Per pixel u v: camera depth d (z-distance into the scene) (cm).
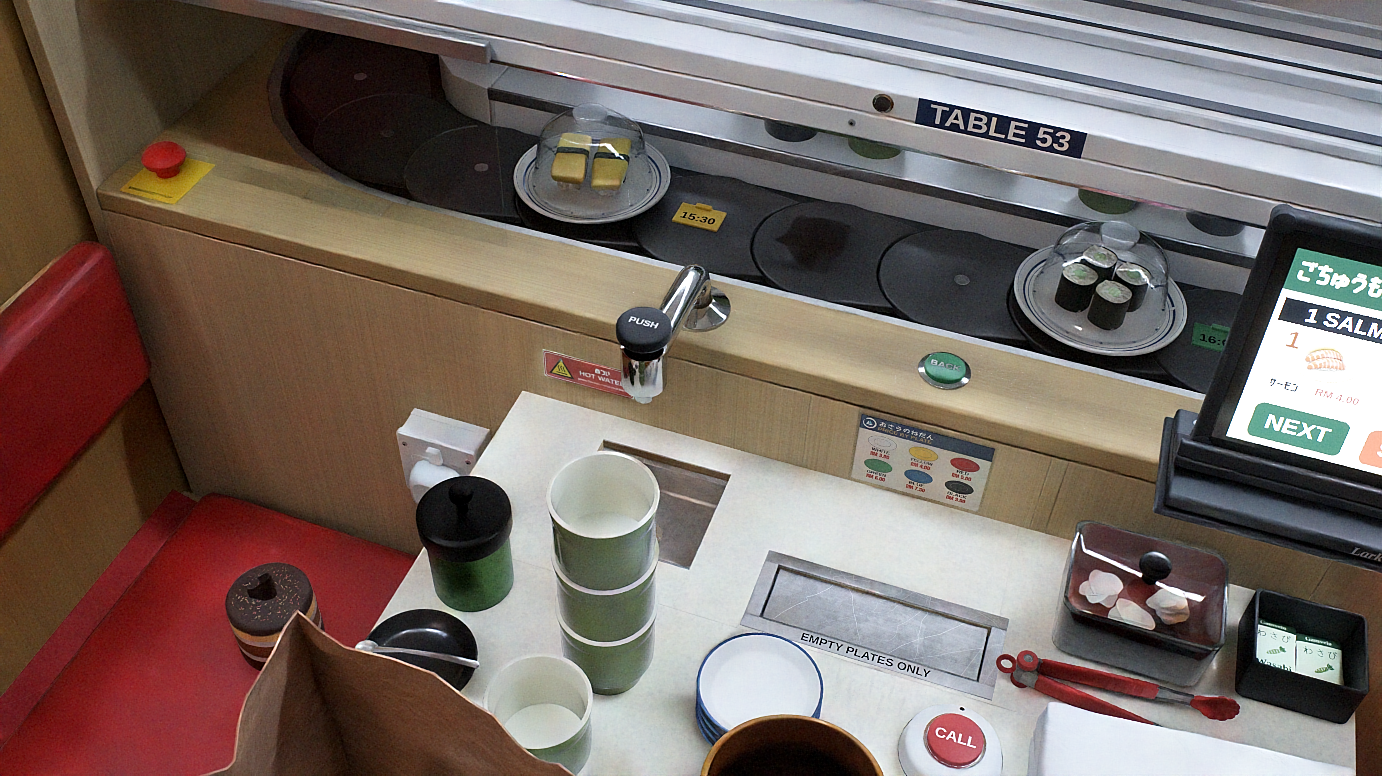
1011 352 108.6
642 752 93.3
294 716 61.7
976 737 91.0
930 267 117.8
